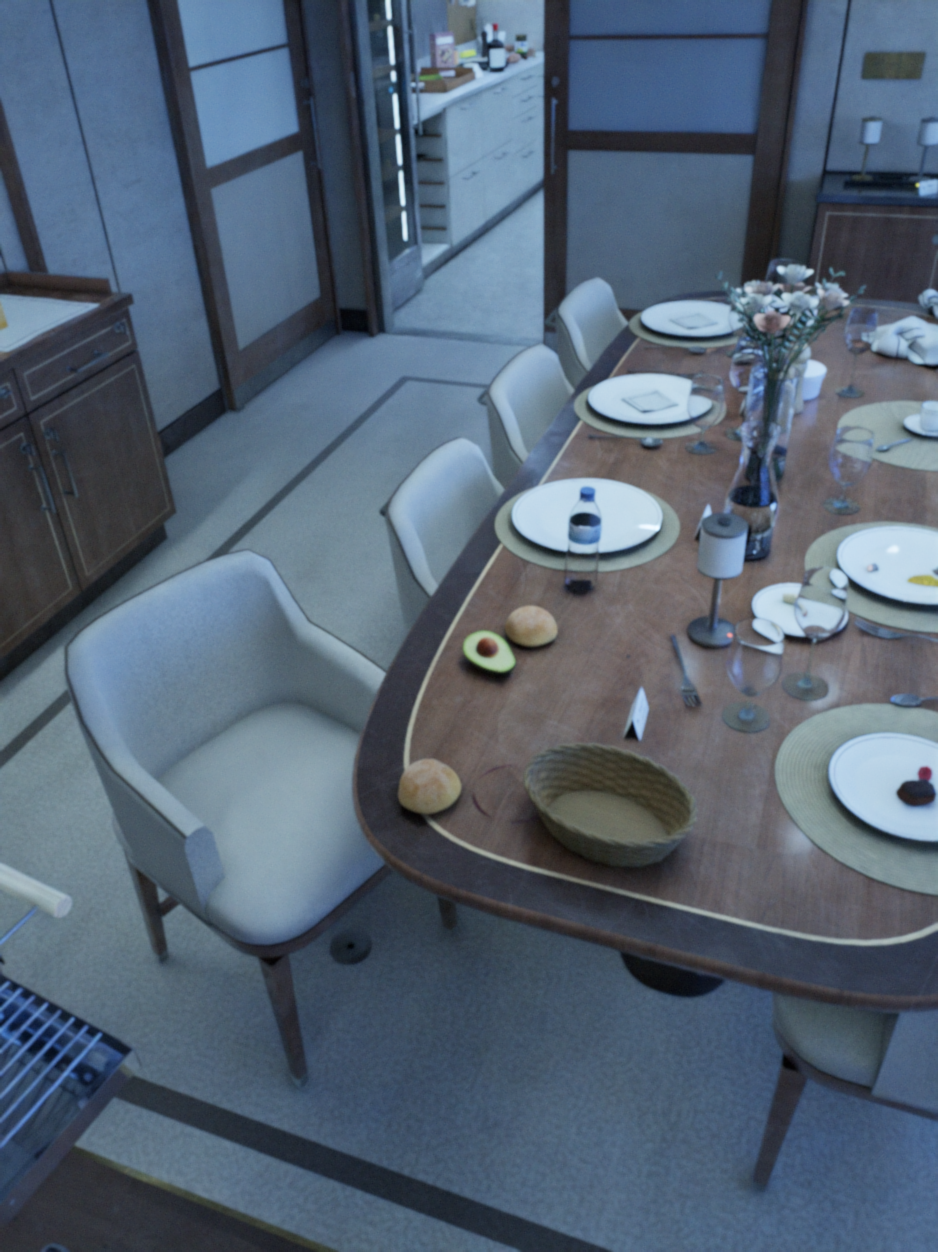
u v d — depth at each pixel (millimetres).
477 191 6467
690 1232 1678
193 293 4192
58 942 2214
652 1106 1856
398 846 1405
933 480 2197
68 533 3065
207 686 1971
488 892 1332
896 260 3942
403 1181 1766
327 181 4957
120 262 3749
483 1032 1993
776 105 4065
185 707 1944
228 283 4340
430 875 1360
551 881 1343
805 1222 1683
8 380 2744
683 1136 1809
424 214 6178
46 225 3382
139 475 3336
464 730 1596
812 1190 1724
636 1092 1879
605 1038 1971
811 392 2558
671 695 1644
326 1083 1920
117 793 1721
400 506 2075
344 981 2102
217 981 2115
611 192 4479
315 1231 1705
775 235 4325
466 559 2014
